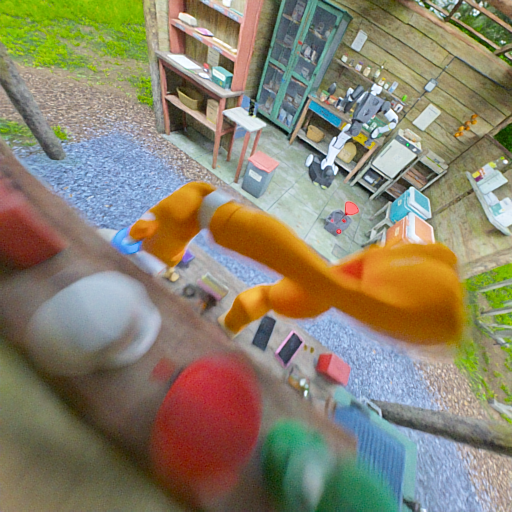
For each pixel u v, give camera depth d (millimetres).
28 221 242
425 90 2568
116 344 176
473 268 1505
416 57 2413
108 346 170
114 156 2067
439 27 2138
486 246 1517
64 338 159
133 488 194
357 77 2883
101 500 159
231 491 239
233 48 1742
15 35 2646
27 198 344
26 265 277
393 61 2559
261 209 2394
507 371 2393
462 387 1997
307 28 2476
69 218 352
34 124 1506
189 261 869
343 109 3124
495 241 1474
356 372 1703
